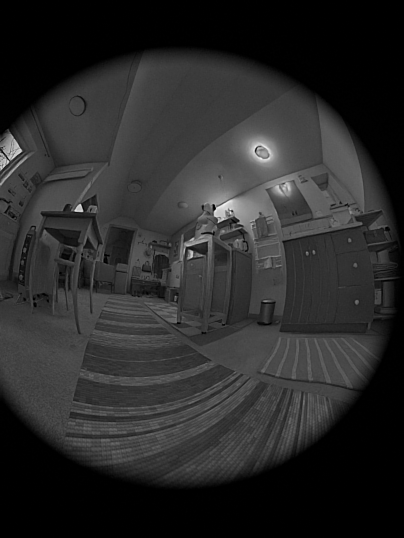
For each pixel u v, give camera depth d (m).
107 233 3.110
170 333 0.851
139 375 0.266
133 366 0.321
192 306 1.758
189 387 0.225
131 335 0.670
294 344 0.257
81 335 0.374
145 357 0.432
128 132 0.400
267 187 0.997
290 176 0.501
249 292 1.360
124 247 5.952
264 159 0.568
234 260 1.227
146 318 1.186
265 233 1.159
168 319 1.285
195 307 1.690
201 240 1.092
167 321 1.197
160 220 3.183
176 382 0.258
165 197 2.149
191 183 1.671
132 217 3.577
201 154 0.937
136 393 0.147
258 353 0.391
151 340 0.665
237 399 0.101
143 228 3.729
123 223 3.420
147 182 1.976
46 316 0.237
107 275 2.435
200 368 0.370
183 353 0.533
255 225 1.412
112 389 0.120
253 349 0.463
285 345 0.314
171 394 0.178
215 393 0.168
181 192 1.963
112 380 0.169
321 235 0.238
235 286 1.180
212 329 0.990
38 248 0.270
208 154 0.911
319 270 0.286
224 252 1.284
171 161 1.269
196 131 0.542
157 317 1.317
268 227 1.194
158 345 0.607
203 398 0.150
